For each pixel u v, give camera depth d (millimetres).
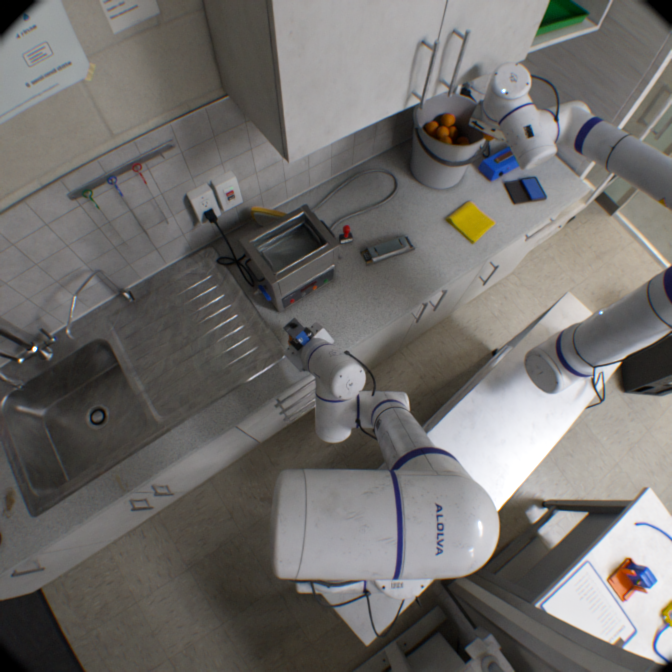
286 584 1813
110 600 1745
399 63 807
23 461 1124
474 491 475
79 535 1299
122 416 1364
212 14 746
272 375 1239
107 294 1292
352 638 1738
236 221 1400
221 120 1026
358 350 1554
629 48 1119
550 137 933
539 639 982
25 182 828
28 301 1094
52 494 1086
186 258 1370
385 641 1737
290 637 1731
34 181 845
